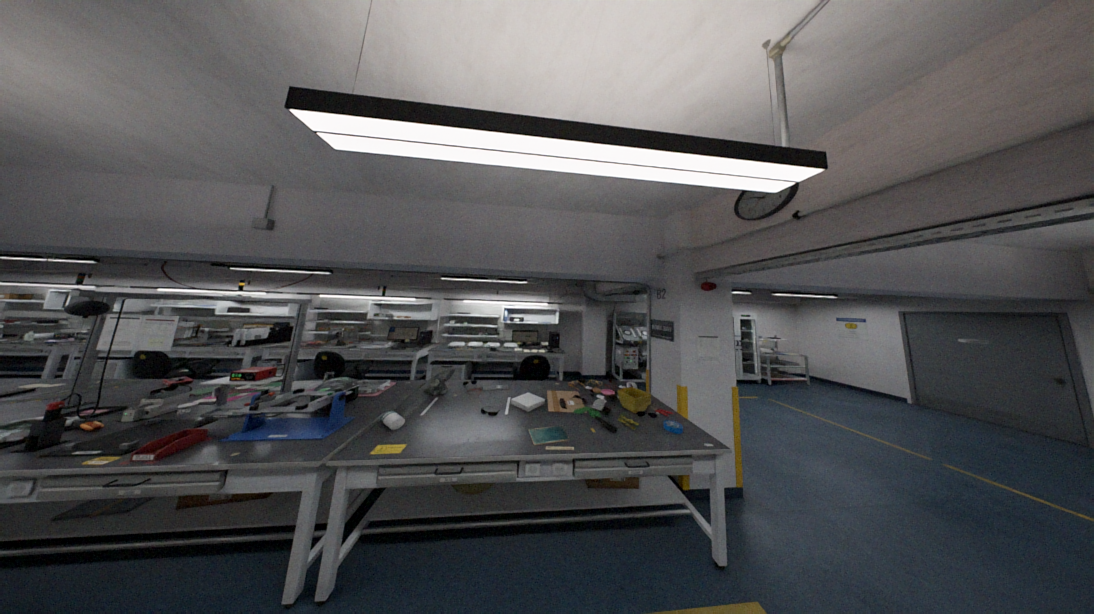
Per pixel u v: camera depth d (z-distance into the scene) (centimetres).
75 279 403.1
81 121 120.1
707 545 134.6
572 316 489.7
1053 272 261.7
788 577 119.6
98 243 165.0
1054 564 130.9
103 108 111.1
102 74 93.8
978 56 73.1
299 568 102.7
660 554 128.6
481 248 194.5
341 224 184.8
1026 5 63.8
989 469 214.5
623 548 131.2
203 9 71.3
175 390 178.8
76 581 107.3
